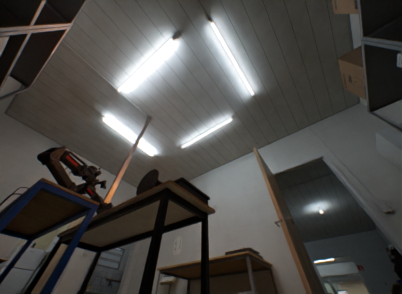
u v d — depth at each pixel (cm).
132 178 406.5
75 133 312.7
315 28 199.7
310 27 199.1
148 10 189.8
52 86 251.4
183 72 235.8
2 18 100.5
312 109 273.7
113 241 129.7
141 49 216.6
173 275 228.5
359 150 221.1
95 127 302.7
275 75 237.4
